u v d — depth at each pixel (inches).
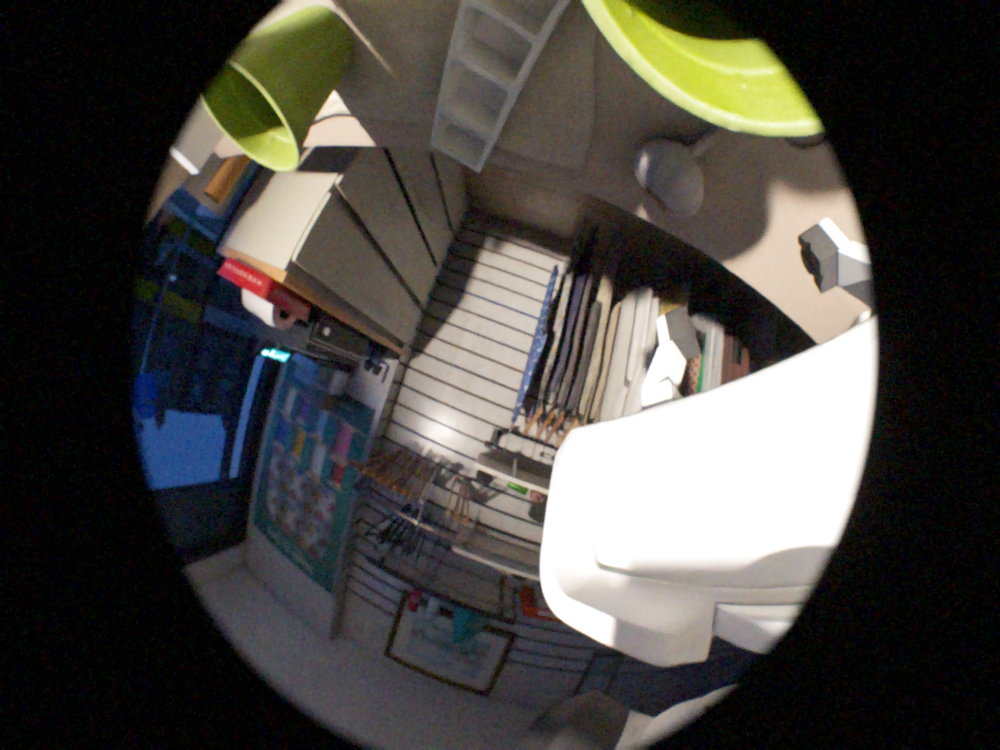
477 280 56.85
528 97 5.99
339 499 41.95
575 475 3.79
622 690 34.53
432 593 34.06
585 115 5.88
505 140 7.76
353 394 46.65
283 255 17.34
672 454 2.56
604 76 4.62
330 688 22.96
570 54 4.36
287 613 33.31
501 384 52.65
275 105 3.30
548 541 3.32
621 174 7.28
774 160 3.73
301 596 36.08
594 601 2.17
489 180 48.98
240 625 21.51
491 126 6.56
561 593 2.54
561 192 45.27
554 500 3.74
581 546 2.99
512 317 55.03
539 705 34.59
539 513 42.00
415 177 31.28
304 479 42.43
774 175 4.05
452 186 43.69
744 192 5.19
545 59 4.73
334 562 38.81
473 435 49.92
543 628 40.71
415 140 8.80
